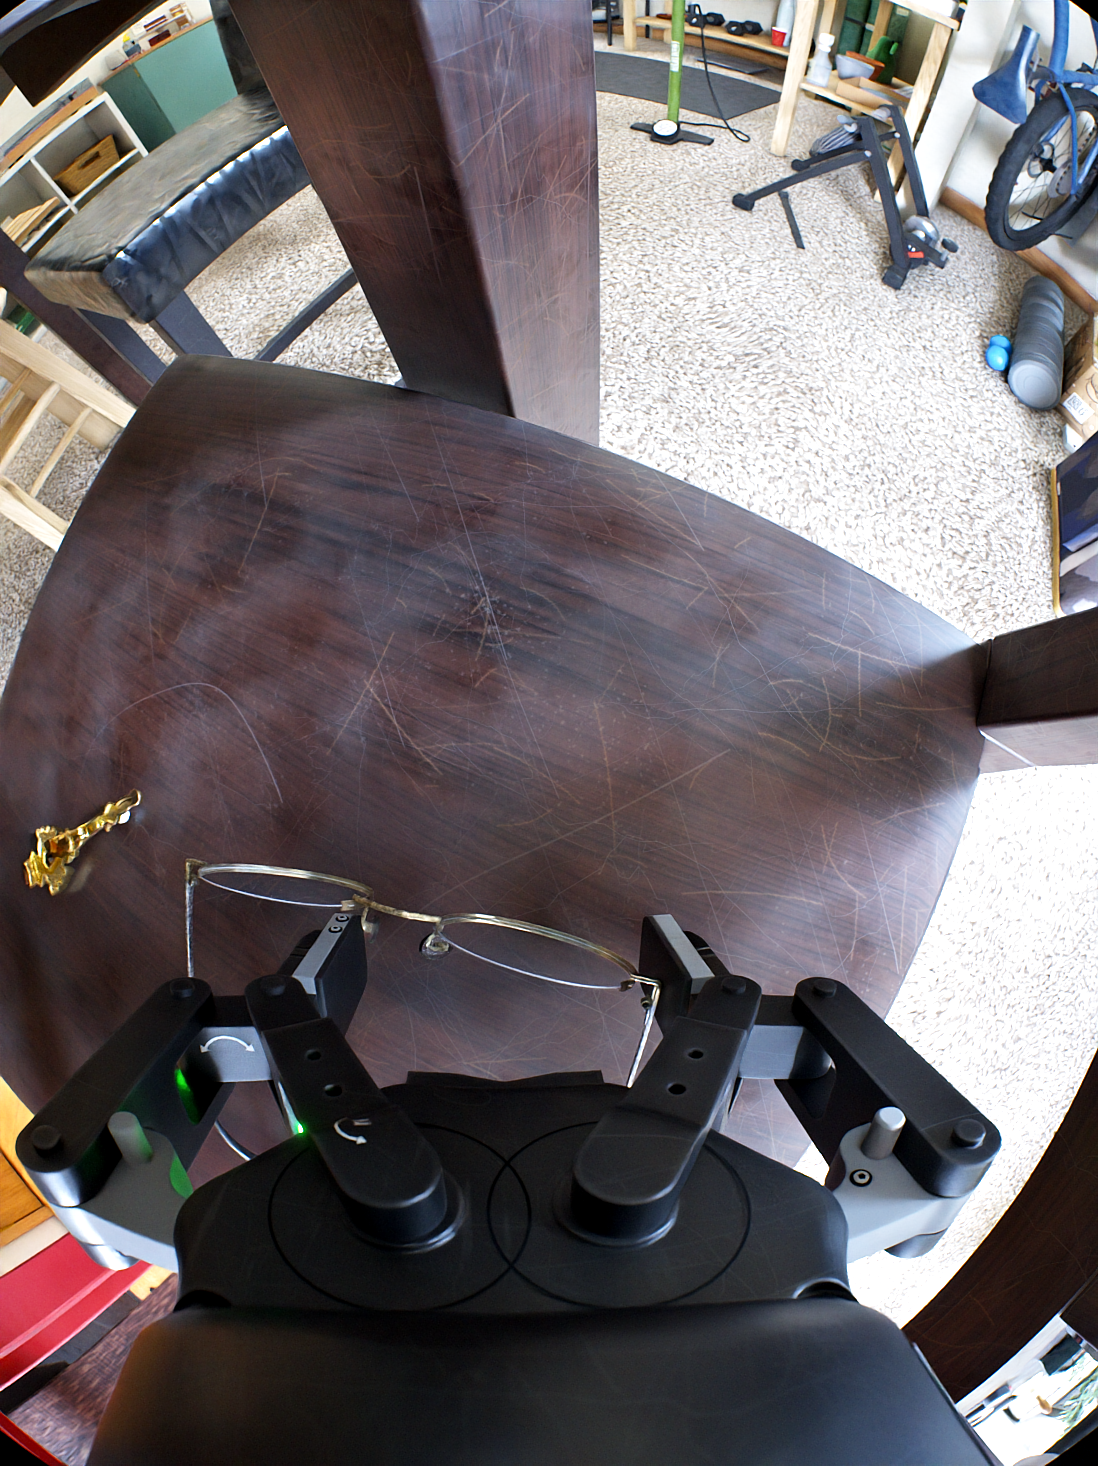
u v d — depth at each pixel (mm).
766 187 813
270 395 190
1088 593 634
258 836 168
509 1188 51
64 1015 165
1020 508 771
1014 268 861
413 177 96
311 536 180
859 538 789
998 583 758
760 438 824
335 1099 58
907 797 150
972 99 349
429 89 63
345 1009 112
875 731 154
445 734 168
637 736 162
